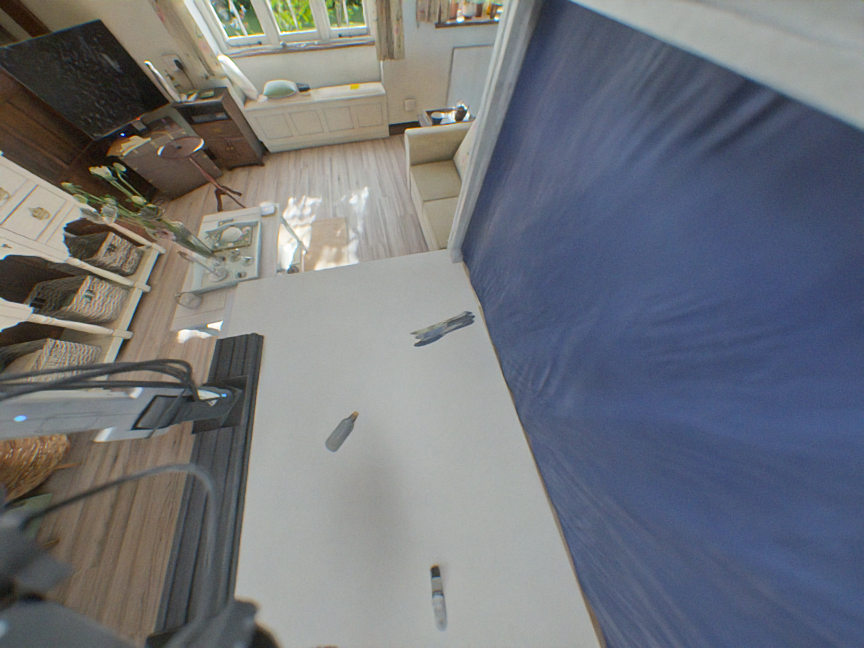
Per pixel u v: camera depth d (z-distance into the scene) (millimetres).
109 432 285
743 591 164
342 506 420
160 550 1015
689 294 167
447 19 1856
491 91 311
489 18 1989
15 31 1476
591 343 265
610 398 256
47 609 91
